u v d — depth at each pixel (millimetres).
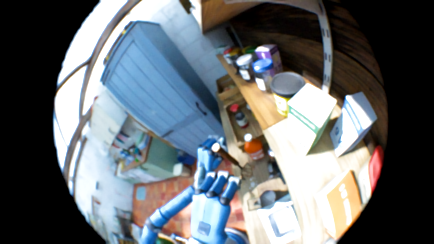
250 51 386
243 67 412
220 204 186
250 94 364
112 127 1062
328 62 135
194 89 851
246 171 596
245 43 677
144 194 2010
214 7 109
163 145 1807
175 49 836
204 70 1177
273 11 194
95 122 886
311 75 246
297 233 193
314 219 71
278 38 296
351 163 78
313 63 205
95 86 775
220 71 1218
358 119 51
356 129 57
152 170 1539
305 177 140
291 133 180
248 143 481
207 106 968
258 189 493
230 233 756
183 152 1869
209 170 466
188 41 904
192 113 952
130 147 1884
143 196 1977
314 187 116
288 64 351
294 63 307
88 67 306
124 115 1219
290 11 137
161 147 1736
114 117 1017
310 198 108
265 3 187
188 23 758
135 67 557
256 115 297
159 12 566
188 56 1023
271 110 280
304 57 231
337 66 117
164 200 1658
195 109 937
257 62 285
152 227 265
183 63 882
